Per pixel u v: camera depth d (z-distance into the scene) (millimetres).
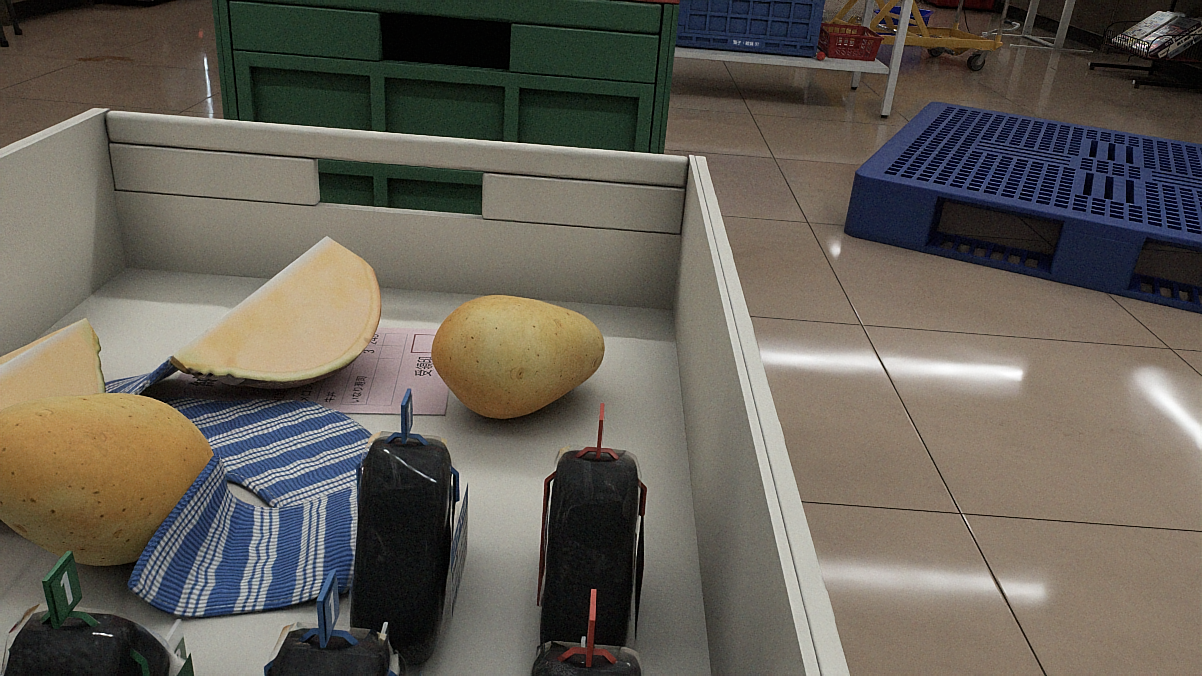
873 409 1523
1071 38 6193
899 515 1266
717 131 3154
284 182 624
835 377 1613
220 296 624
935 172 2298
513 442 492
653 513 446
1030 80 4588
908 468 1372
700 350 473
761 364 357
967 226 2428
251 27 752
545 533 363
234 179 624
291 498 430
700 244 511
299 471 449
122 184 627
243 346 486
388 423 500
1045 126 2889
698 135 3085
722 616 342
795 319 1819
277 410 495
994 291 2031
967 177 2279
